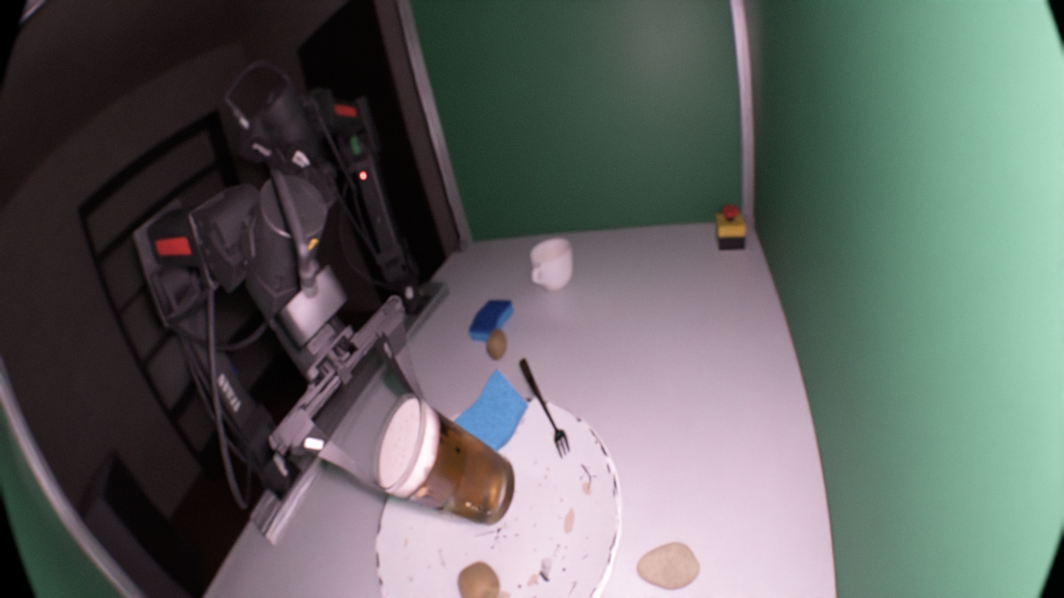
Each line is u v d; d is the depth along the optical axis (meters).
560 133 0.917
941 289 0.124
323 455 0.238
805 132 0.381
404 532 0.394
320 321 0.205
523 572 0.348
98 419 0.926
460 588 0.312
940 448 0.108
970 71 0.060
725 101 0.720
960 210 0.097
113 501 0.577
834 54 0.248
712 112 0.746
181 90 1.624
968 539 0.054
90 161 0.862
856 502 0.221
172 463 1.553
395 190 2.262
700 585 0.294
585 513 0.374
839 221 0.304
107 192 1.016
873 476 0.198
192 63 1.671
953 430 0.097
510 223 1.112
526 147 0.971
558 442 0.456
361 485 0.516
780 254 0.567
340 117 0.557
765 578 0.267
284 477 0.483
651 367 0.565
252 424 0.424
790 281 0.510
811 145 0.366
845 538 0.226
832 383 0.324
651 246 0.863
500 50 0.857
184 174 1.784
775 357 0.488
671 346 0.587
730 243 0.744
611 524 0.335
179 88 1.601
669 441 0.450
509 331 0.752
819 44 0.279
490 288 0.919
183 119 1.699
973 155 0.075
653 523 0.370
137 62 0.978
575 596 0.292
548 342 0.690
